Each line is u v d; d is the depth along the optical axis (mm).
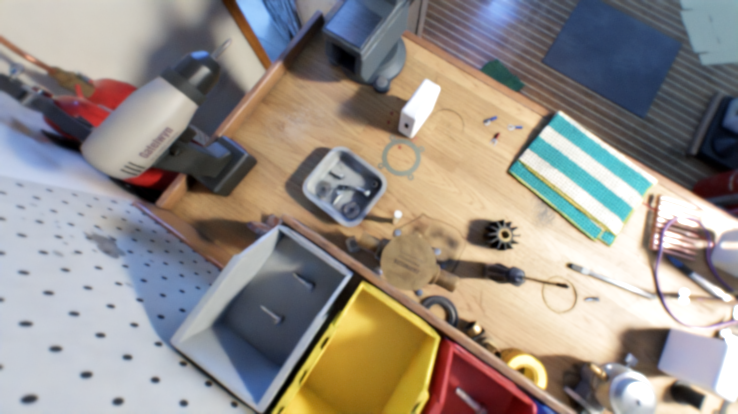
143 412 153
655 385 454
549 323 471
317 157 525
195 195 510
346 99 548
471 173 521
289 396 196
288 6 1024
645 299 479
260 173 519
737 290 483
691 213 504
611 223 495
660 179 520
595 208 500
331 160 510
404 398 219
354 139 533
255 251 234
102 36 751
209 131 1266
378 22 440
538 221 504
